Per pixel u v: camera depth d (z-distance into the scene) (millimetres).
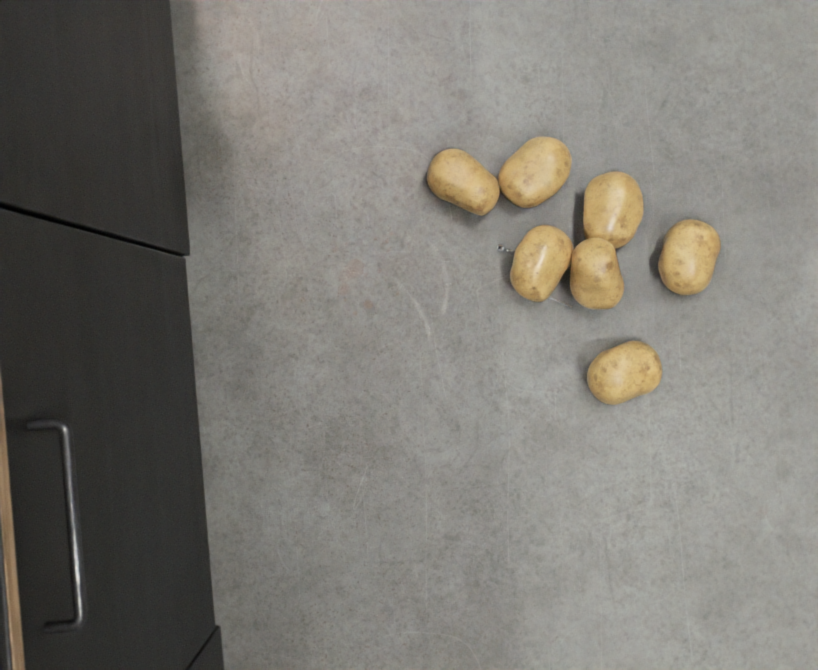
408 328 1006
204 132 1006
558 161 943
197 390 1006
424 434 1006
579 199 1006
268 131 1006
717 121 1006
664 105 1006
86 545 582
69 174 604
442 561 1006
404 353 1006
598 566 1006
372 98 1006
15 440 497
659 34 1006
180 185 883
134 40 772
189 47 1006
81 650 562
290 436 1006
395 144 1006
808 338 1006
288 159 1006
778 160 1006
